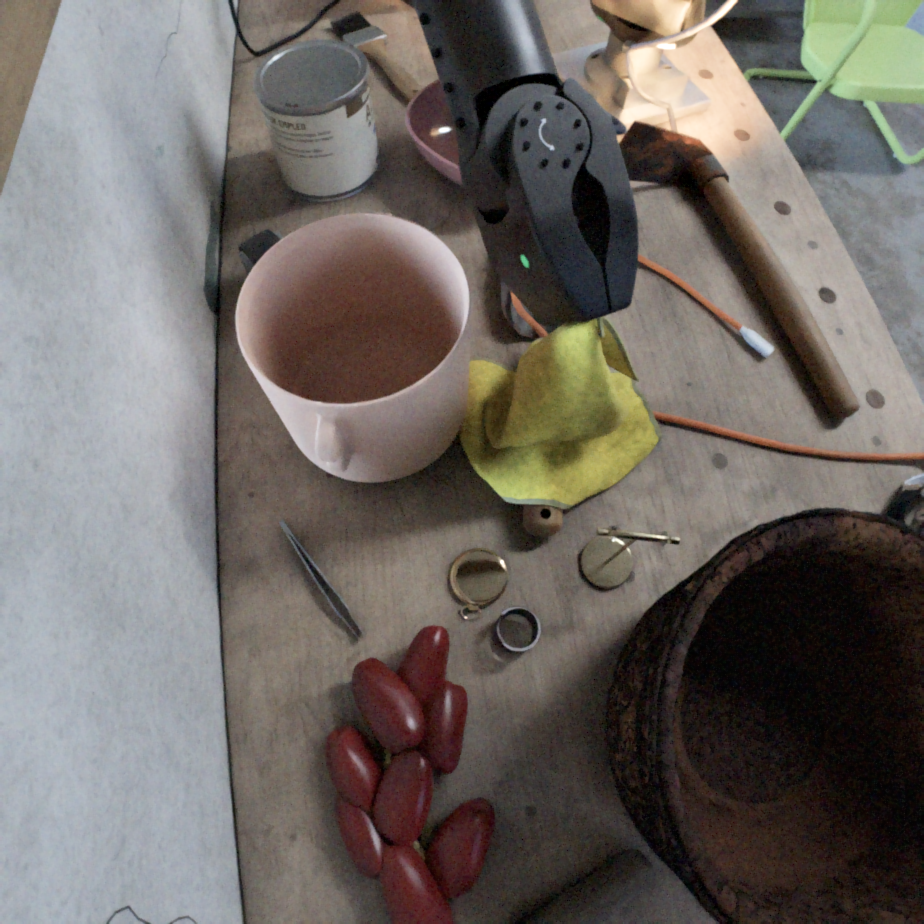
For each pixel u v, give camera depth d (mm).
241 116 653
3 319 231
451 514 473
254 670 429
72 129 300
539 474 450
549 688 424
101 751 256
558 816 391
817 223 588
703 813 375
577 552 461
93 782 244
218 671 426
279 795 396
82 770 238
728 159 622
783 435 496
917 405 507
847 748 387
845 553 343
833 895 308
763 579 408
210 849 347
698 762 391
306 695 423
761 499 475
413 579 454
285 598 449
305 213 591
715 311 536
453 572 450
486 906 369
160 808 298
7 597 213
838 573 370
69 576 259
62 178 287
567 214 295
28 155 256
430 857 361
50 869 204
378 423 361
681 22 539
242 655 433
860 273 1674
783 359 524
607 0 562
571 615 443
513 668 429
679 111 635
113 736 269
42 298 263
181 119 492
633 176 581
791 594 415
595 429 421
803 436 495
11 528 222
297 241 391
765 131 642
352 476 448
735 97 665
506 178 298
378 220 393
